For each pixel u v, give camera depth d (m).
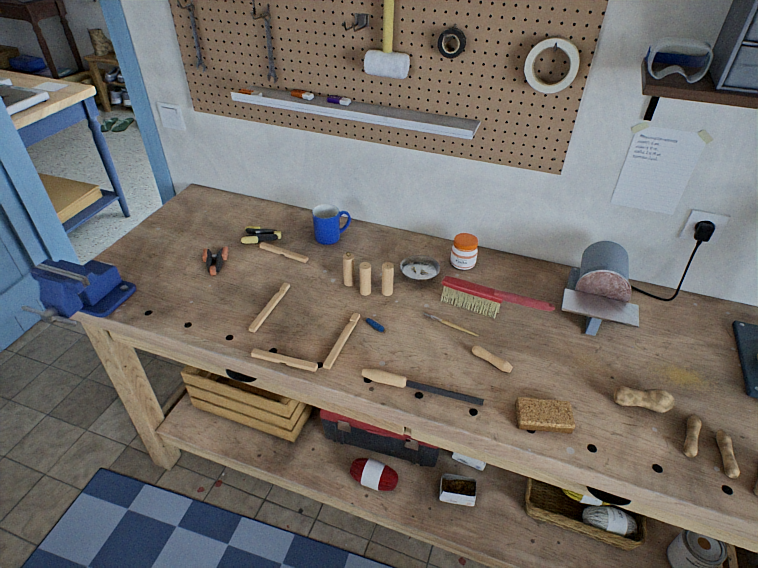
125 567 1.656
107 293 1.328
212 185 1.775
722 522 0.933
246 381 1.291
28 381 2.230
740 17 0.905
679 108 1.127
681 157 1.186
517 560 1.456
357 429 1.643
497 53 1.167
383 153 1.458
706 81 0.976
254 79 1.431
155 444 1.806
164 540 1.721
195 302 1.330
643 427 1.056
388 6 1.155
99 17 4.313
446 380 1.143
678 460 1.000
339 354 1.198
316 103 1.351
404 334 1.250
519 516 1.552
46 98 2.539
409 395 1.111
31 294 2.403
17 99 2.418
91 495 1.837
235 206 1.684
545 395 1.115
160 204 3.329
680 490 0.953
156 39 1.493
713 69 0.992
